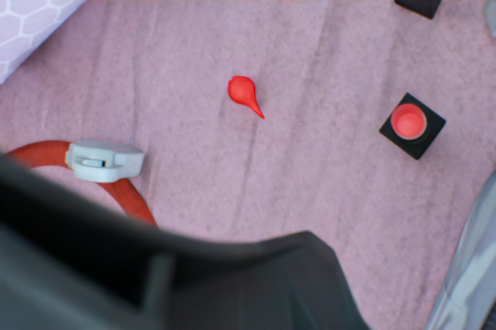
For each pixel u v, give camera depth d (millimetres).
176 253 61
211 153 286
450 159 237
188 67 290
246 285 89
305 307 92
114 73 311
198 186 289
